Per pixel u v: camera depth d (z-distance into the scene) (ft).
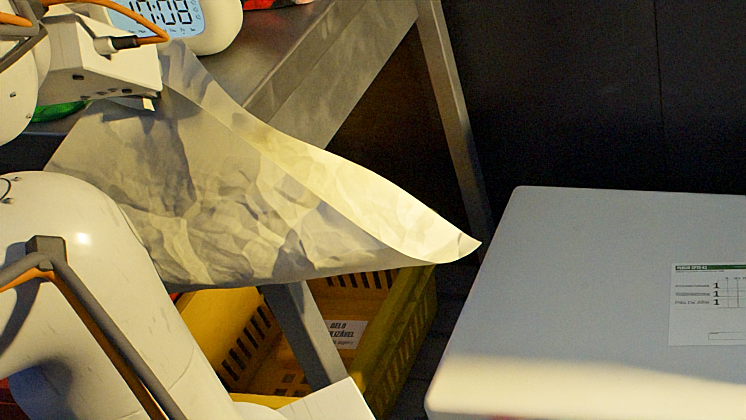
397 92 4.349
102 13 2.525
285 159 2.437
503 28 4.049
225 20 2.567
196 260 2.456
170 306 1.463
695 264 3.803
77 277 1.227
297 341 3.027
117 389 1.391
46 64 1.828
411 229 2.651
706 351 3.448
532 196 4.174
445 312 4.726
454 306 4.757
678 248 3.883
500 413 3.301
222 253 2.449
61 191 1.282
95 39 1.866
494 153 4.544
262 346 4.485
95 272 1.294
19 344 1.260
